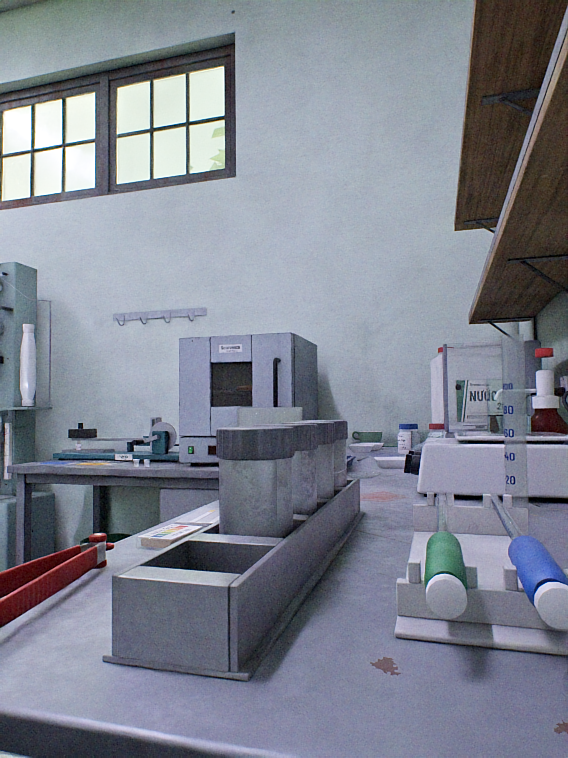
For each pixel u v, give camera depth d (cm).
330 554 52.1
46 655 31.9
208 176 264.6
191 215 257.0
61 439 272.3
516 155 135.9
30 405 244.9
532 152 62.8
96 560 48.0
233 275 249.6
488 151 133.6
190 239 256.6
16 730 26.0
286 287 242.1
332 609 38.8
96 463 212.0
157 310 260.0
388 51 233.6
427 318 224.2
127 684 28.4
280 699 26.8
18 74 289.7
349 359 232.7
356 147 235.8
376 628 35.4
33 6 288.8
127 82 280.0
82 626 36.2
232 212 251.1
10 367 251.2
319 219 239.1
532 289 135.4
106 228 270.1
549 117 55.2
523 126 121.9
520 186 72.4
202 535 40.7
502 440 83.7
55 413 273.9
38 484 275.0
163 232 260.9
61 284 276.2
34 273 265.0
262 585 32.9
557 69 48.8
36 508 247.3
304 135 242.8
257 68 250.6
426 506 60.8
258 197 247.7
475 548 53.4
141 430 259.7
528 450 81.4
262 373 190.4
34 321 264.2
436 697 26.8
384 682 28.4
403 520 69.6
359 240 233.7
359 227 233.9
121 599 30.7
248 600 30.5
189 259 256.3
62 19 283.1
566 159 64.6
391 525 66.7
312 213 240.2
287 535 42.3
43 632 35.3
